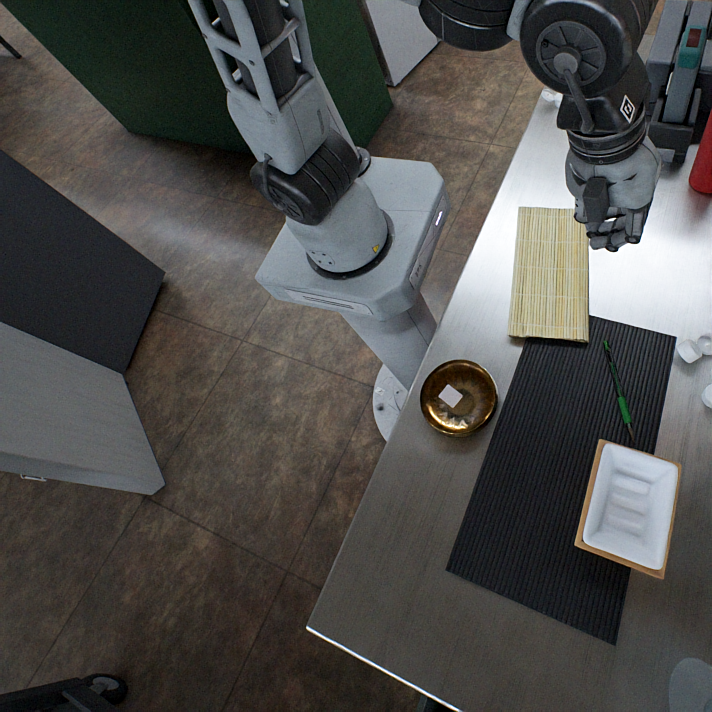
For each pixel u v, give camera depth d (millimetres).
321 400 1669
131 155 2555
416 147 2243
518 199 829
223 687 1285
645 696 479
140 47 1967
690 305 684
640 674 488
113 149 2608
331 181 656
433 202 848
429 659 520
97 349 1701
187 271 2068
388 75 2428
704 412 608
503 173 2078
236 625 1355
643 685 483
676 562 532
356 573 574
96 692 1217
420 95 2434
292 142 554
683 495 565
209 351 1841
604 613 515
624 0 258
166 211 2284
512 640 518
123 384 1748
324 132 611
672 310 685
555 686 493
